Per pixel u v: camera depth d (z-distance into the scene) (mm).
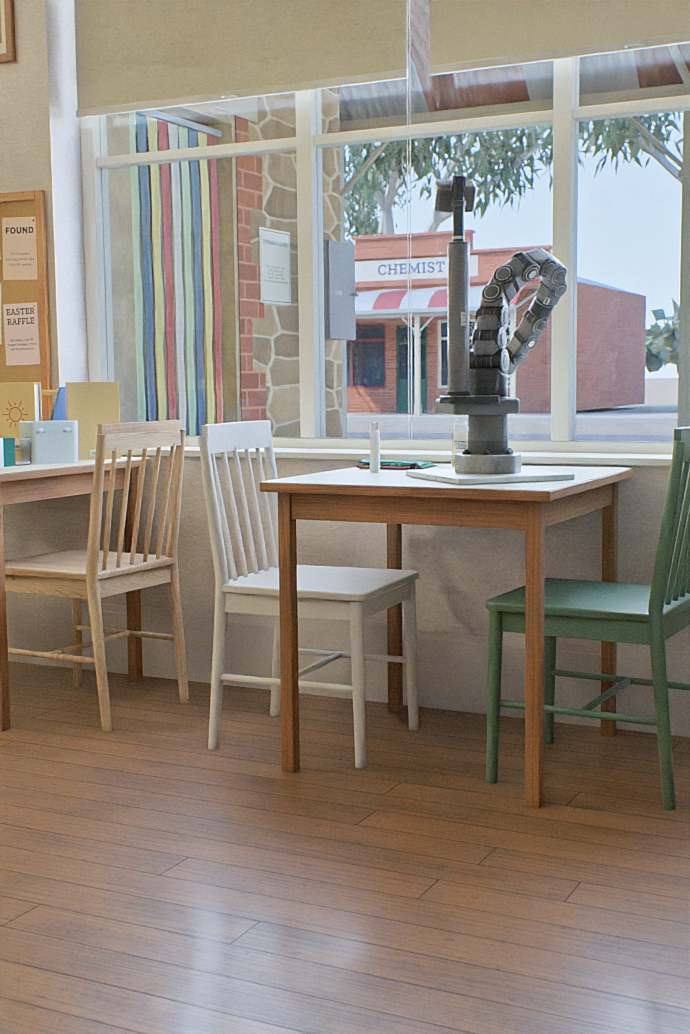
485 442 3194
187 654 4315
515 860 2692
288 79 4064
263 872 2641
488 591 3823
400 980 2164
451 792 3134
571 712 3090
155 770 3337
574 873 2619
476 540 3824
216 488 3501
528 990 2126
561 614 3066
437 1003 2085
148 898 2517
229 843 2807
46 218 4405
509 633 3807
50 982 2173
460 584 3861
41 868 2678
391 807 3030
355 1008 2071
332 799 3091
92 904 2492
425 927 2370
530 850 2748
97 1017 2053
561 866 2657
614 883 2567
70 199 4468
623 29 3594
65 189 4443
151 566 3891
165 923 2401
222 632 3473
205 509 4236
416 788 3167
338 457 3978
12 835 2875
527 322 3427
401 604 3871
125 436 3691
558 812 2984
